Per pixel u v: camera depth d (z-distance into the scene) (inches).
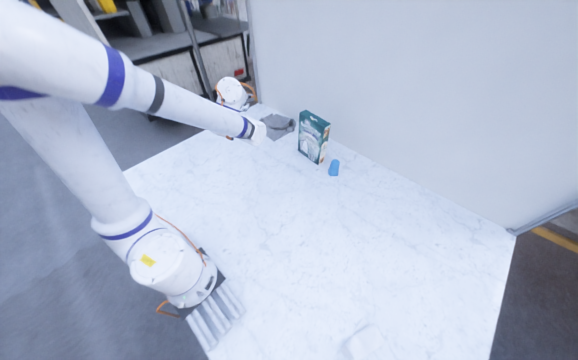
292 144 56.49
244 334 28.91
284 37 49.32
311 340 28.30
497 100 29.54
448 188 41.97
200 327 28.51
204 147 56.51
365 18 35.30
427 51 31.96
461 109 33.08
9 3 9.98
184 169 51.00
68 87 12.18
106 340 52.23
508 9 24.45
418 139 40.62
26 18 10.15
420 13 30.06
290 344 28.07
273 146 56.11
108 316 55.67
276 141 57.52
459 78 31.10
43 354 50.68
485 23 26.30
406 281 32.96
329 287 32.64
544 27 23.42
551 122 27.11
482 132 32.85
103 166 19.84
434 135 38.13
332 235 38.48
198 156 54.10
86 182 19.30
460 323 29.18
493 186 36.07
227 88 30.29
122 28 109.24
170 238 25.08
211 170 50.55
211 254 36.62
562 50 23.45
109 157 20.51
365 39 37.15
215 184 47.51
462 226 39.08
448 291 31.88
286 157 53.05
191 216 41.94
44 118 15.23
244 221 40.89
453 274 33.49
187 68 97.17
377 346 26.99
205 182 47.99
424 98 35.87
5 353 50.98
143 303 57.54
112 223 23.30
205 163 52.26
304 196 44.64
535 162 30.44
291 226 39.92
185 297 27.99
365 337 27.73
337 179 47.66
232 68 113.82
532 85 26.47
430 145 39.66
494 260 34.80
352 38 38.62
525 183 32.68
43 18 10.79
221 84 30.10
